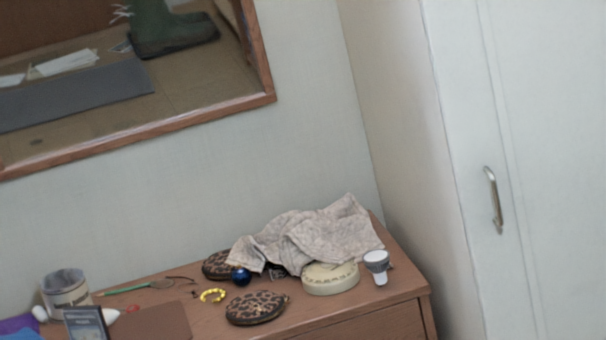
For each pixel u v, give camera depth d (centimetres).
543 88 282.4
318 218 330.6
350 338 316.3
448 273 311.0
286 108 338.0
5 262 334.9
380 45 307.6
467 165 284.0
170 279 336.8
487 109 281.3
